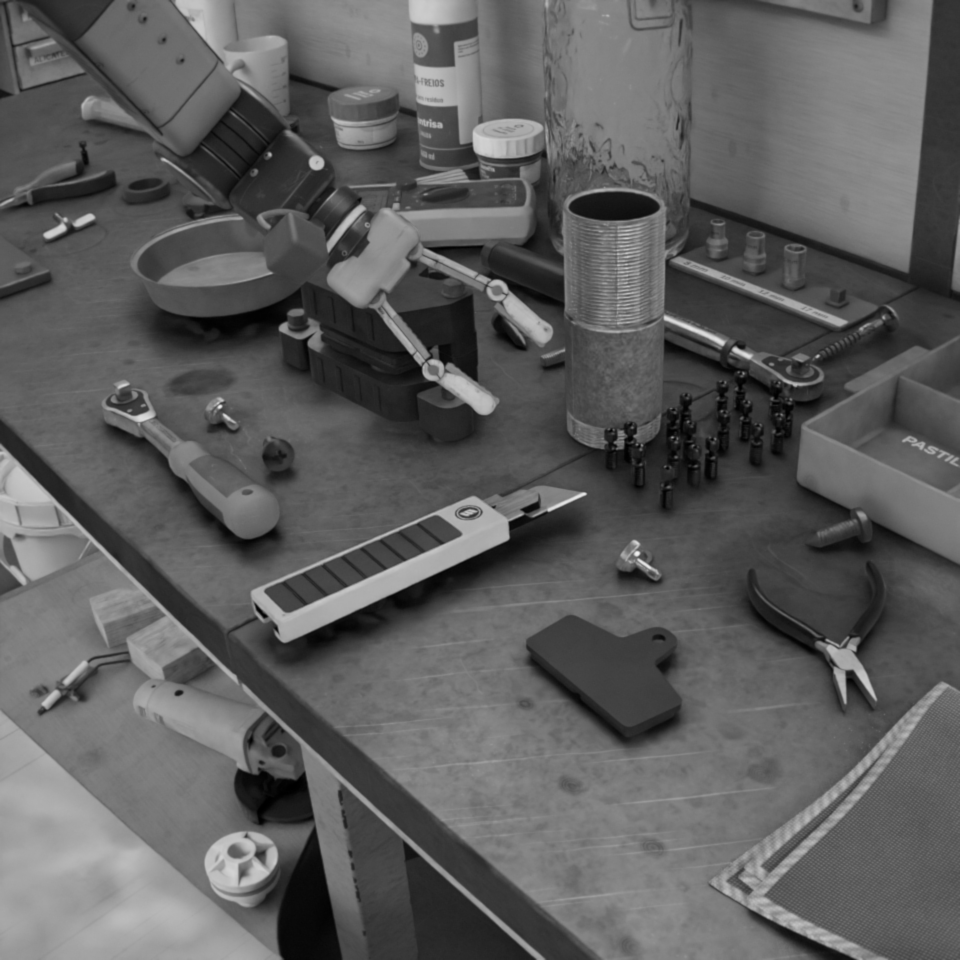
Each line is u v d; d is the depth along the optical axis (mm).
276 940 1352
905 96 955
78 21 567
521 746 594
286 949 1250
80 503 800
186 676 1716
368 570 672
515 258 1013
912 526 707
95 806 775
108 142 1427
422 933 1350
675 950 492
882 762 559
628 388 785
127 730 1642
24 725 1654
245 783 1517
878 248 1034
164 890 718
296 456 821
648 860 532
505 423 844
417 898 1392
